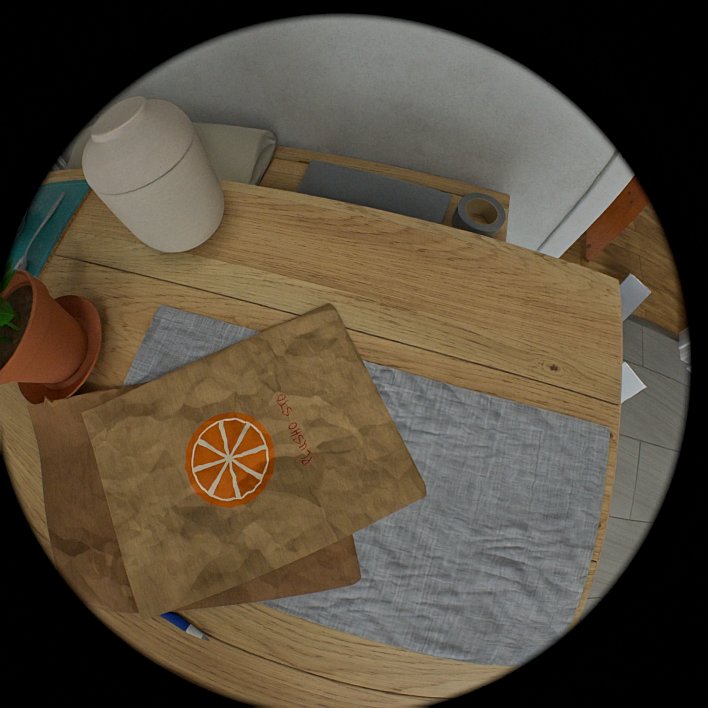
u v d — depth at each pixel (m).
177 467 0.296
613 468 0.285
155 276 0.363
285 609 0.260
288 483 0.290
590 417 0.301
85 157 0.228
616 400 0.305
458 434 0.301
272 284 0.354
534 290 0.344
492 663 0.238
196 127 0.723
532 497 0.281
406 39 0.485
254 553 0.273
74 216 0.399
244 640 0.253
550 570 0.261
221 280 0.357
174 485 0.291
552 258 0.356
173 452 0.300
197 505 0.286
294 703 0.233
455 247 0.362
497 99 0.547
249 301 0.350
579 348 0.323
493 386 0.314
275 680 0.241
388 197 0.675
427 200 0.677
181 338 0.337
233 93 0.695
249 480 0.292
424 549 0.272
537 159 0.642
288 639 0.253
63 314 0.292
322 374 0.319
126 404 0.314
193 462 0.297
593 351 0.321
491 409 0.306
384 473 0.291
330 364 0.322
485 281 0.348
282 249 0.367
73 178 0.428
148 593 0.257
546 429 0.299
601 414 0.302
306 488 0.288
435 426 0.304
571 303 0.338
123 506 0.286
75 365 0.316
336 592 0.264
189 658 0.246
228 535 0.278
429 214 0.667
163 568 0.268
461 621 0.253
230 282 0.356
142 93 0.715
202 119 0.793
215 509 0.284
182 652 0.248
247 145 0.712
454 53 0.484
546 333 0.329
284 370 0.321
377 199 0.676
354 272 0.355
